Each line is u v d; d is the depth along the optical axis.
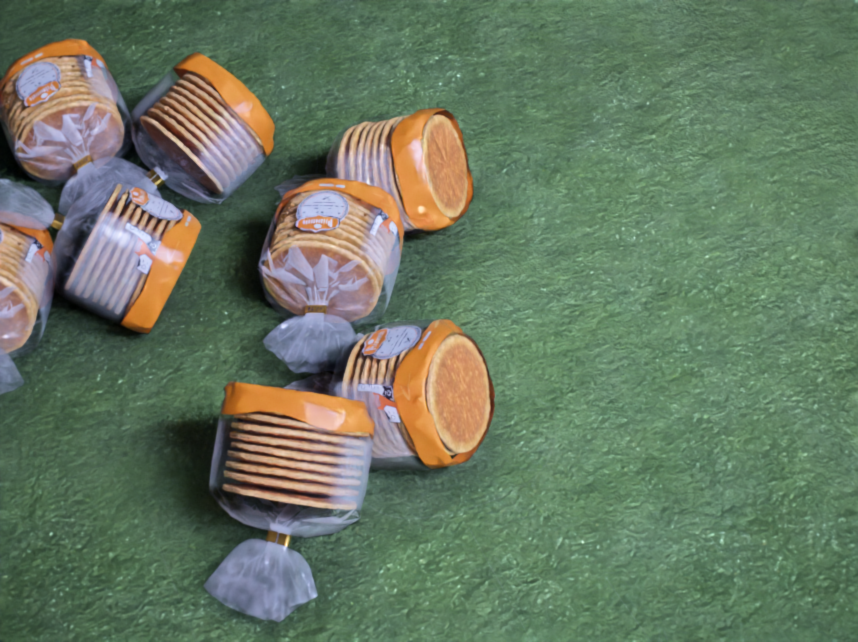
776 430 1.158
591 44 1.446
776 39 1.449
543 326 1.225
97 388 1.190
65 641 1.050
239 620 1.059
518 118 1.381
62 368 1.203
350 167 1.238
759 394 1.180
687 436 1.155
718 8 1.479
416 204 1.227
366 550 1.094
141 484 1.132
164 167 1.345
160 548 1.097
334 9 1.483
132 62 1.436
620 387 1.185
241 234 1.293
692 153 1.350
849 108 1.386
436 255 1.276
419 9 1.481
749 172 1.335
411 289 1.252
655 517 1.109
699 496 1.121
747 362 1.200
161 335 1.223
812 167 1.338
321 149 1.358
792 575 1.077
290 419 1.028
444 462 1.093
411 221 1.234
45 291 1.246
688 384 1.187
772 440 1.152
